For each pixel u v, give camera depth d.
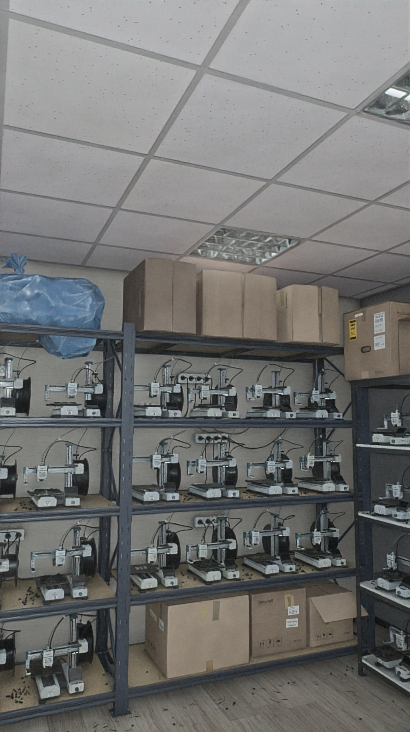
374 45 1.560
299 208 2.757
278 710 3.046
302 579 3.527
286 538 3.862
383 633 4.167
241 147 2.146
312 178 2.416
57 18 1.463
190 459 3.989
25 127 2.009
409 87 1.771
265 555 3.684
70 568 3.579
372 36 1.524
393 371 3.338
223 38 1.532
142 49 1.581
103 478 3.611
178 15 1.449
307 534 3.813
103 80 1.729
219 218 2.898
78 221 2.957
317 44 1.557
